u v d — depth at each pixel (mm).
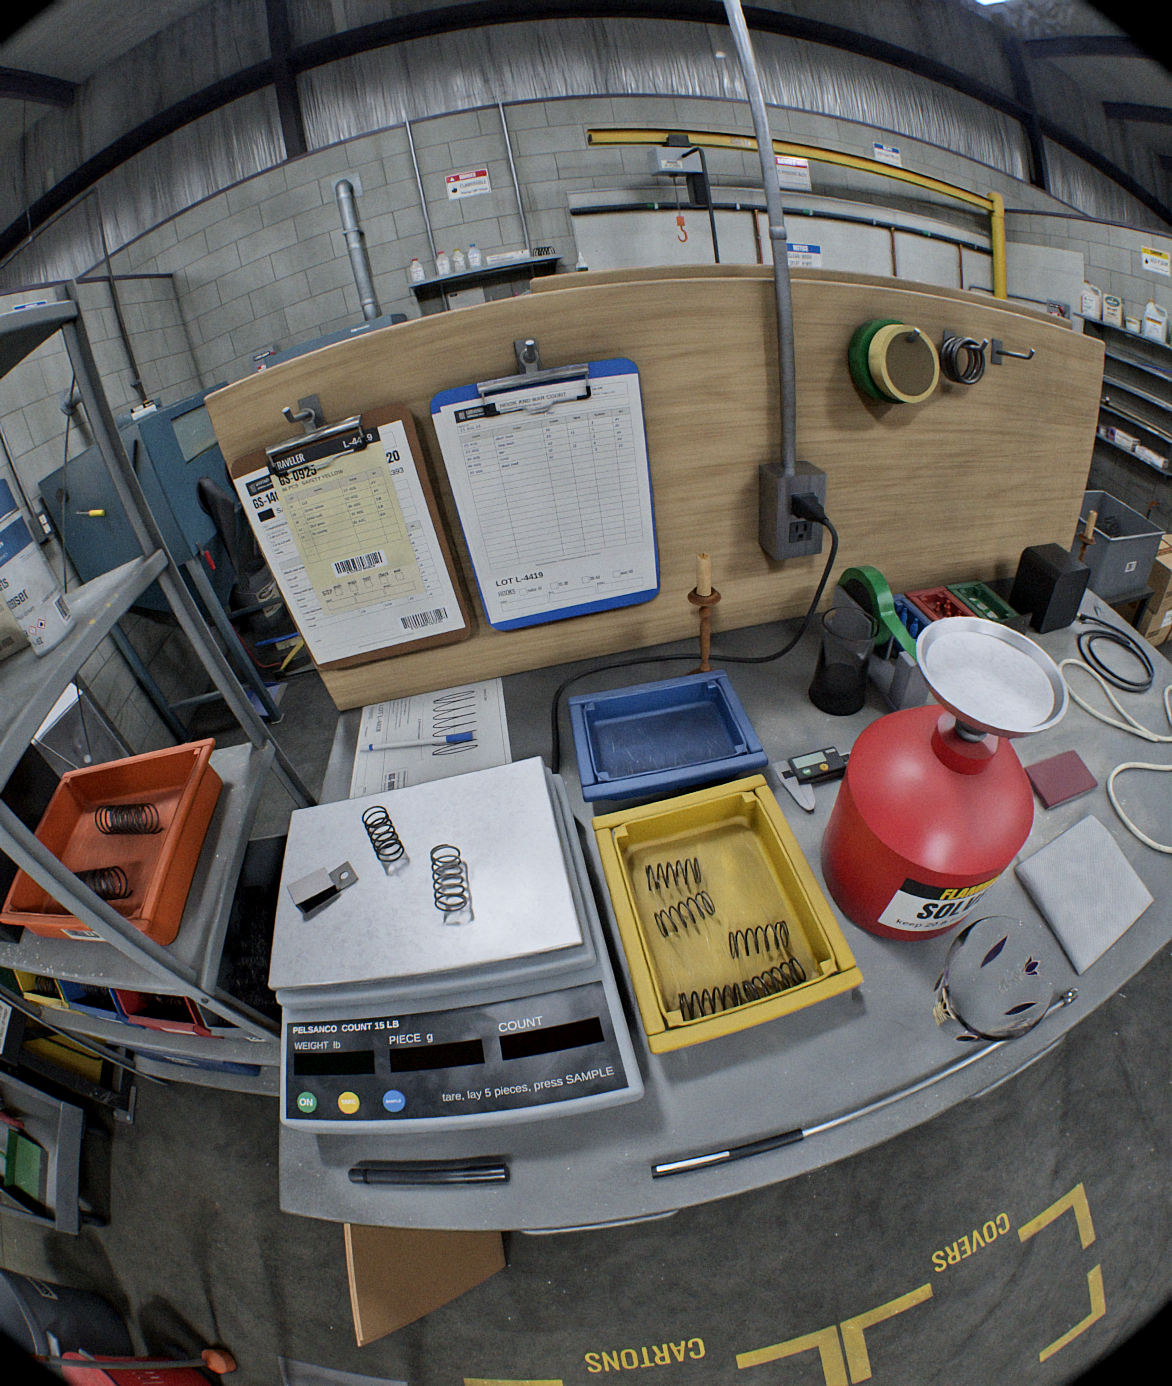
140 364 2017
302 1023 375
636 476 610
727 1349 458
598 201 2408
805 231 2553
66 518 1481
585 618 754
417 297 2683
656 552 678
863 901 411
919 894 355
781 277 464
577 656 793
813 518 588
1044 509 714
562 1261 707
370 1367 426
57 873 332
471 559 650
